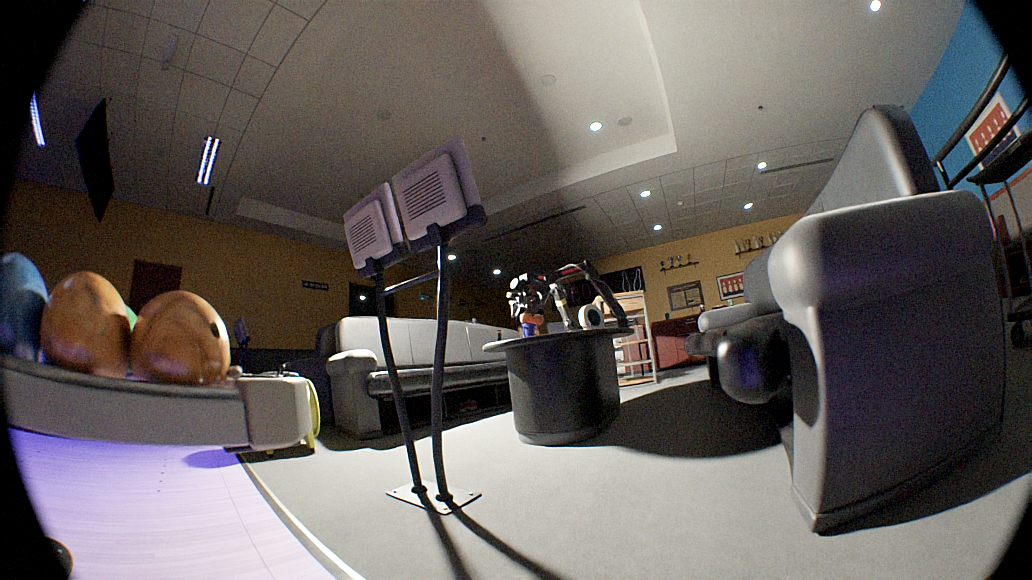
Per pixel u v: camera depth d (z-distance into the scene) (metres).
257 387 0.343
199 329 0.297
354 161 3.714
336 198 4.483
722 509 0.523
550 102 3.294
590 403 1.434
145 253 2.124
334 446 1.477
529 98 3.196
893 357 0.271
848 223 0.313
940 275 0.208
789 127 3.003
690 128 3.345
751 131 3.254
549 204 5.305
